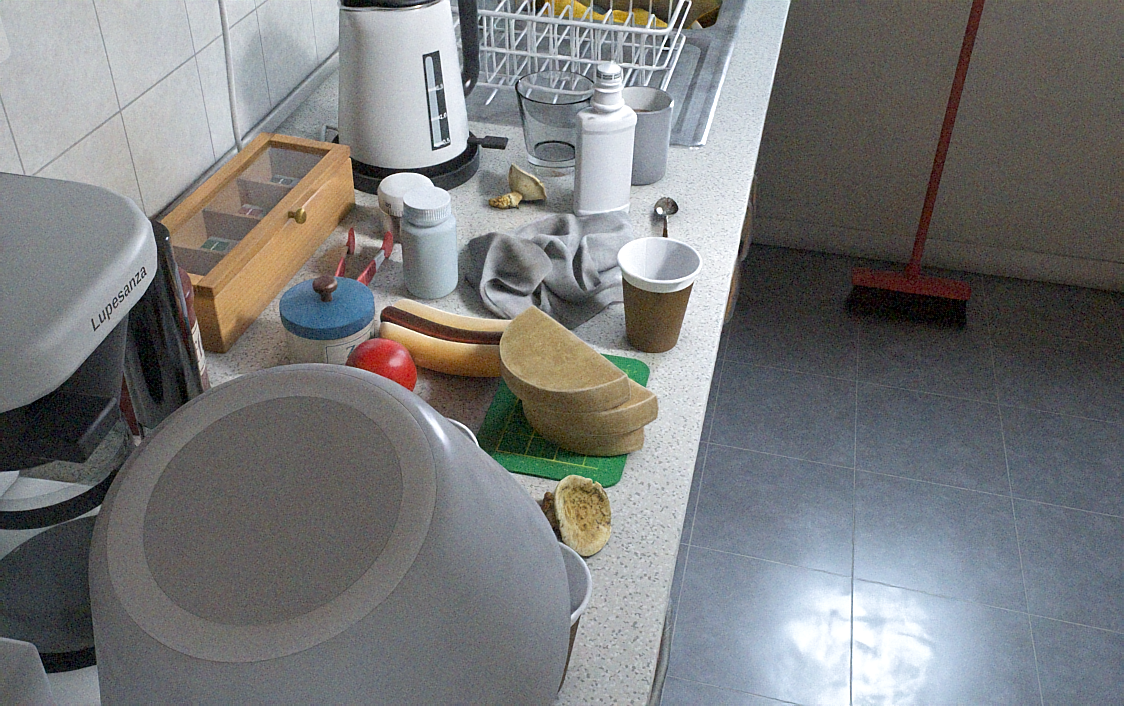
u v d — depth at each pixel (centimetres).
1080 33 252.3
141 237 63.5
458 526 39.3
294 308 99.5
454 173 130.5
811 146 281.3
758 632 194.2
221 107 130.0
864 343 263.8
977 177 276.5
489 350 99.1
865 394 248.2
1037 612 200.3
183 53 120.6
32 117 98.9
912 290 265.5
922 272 289.7
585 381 88.9
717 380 250.7
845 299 278.7
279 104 143.5
